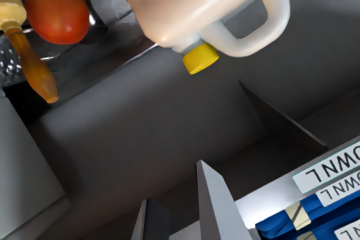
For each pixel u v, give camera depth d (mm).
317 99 507
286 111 512
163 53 522
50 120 544
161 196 504
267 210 262
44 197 404
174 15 223
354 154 253
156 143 532
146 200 125
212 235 75
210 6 213
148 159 535
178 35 237
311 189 258
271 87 512
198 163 111
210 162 527
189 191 435
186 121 526
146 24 237
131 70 528
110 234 446
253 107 506
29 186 388
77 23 313
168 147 531
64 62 509
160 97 527
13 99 519
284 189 260
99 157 542
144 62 526
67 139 544
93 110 537
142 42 497
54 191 433
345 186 274
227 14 244
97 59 504
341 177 256
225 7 221
